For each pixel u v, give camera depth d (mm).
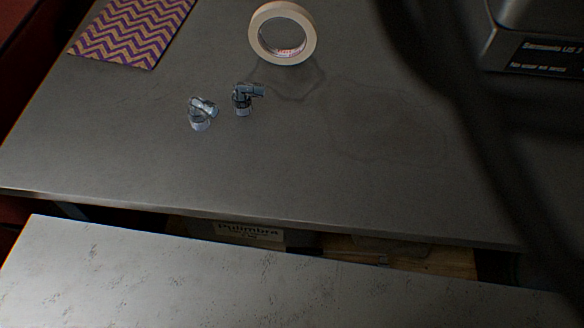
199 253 515
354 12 744
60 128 576
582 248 479
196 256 513
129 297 482
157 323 465
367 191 522
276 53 645
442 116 599
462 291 491
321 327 465
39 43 685
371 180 532
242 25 717
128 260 509
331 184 527
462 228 493
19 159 544
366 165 546
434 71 51
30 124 580
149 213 1430
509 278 1295
